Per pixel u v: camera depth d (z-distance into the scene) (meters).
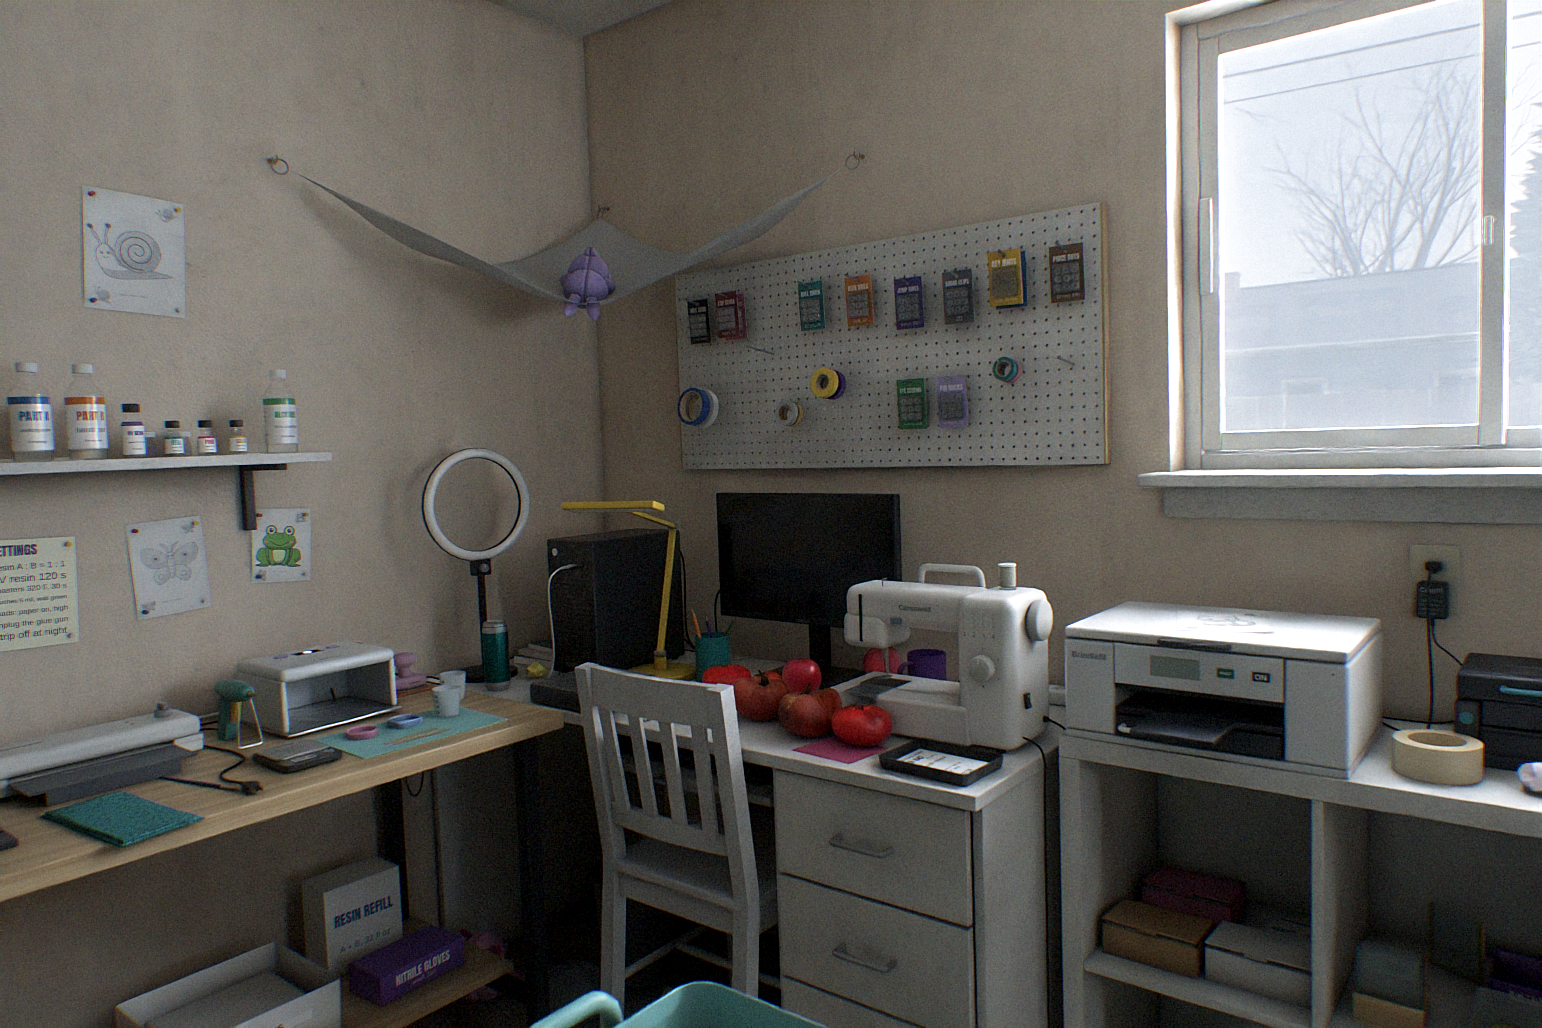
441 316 2.571
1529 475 1.565
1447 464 1.784
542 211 2.812
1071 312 2.068
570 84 2.883
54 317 1.927
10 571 1.878
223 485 2.168
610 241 2.907
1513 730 1.482
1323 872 1.503
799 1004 1.841
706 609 2.780
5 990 1.881
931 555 2.336
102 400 1.869
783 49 2.488
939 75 2.237
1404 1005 1.499
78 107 1.953
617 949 2.104
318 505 2.330
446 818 2.562
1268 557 1.895
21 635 1.891
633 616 2.513
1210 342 2.014
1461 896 1.728
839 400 2.433
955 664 2.318
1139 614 1.806
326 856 2.355
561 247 2.753
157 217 2.061
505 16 2.710
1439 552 1.724
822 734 1.932
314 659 2.050
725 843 1.894
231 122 2.171
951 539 2.301
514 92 2.735
